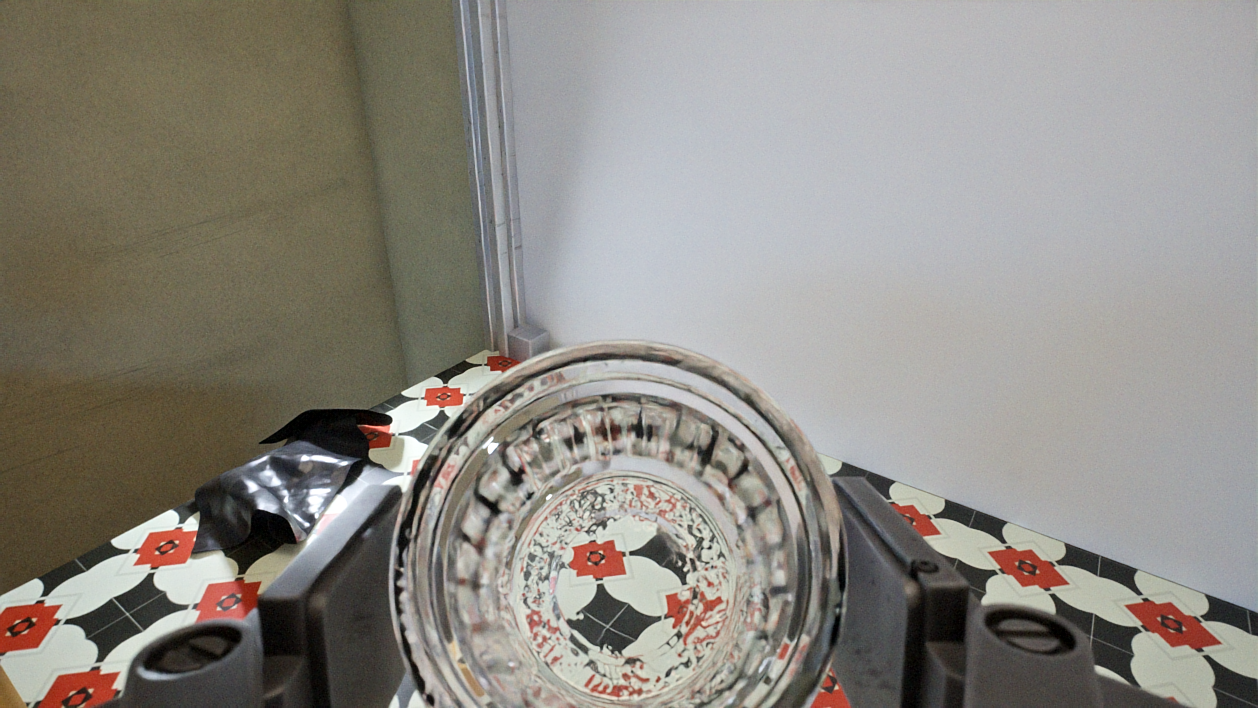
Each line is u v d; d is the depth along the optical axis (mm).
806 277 627
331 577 88
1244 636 497
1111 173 466
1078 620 508
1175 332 480
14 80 848
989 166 507
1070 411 539
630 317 769
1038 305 524
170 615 498
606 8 640
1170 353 486
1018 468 581
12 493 968
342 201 1264
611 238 741
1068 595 530
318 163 1206
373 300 1383
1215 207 441
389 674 106
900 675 87
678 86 628
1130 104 447
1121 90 447
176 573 534
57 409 985
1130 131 452
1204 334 470
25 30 843
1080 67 454
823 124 566
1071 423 542
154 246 1029
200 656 76
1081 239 491
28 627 486
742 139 611
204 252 1091
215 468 1207
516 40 714
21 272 907
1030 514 590
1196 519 517
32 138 878
